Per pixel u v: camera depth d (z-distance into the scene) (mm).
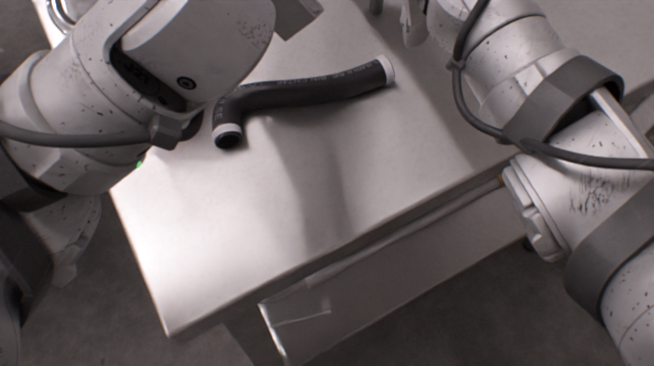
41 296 248
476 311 1266
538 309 1268
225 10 199
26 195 223
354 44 514
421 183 440
